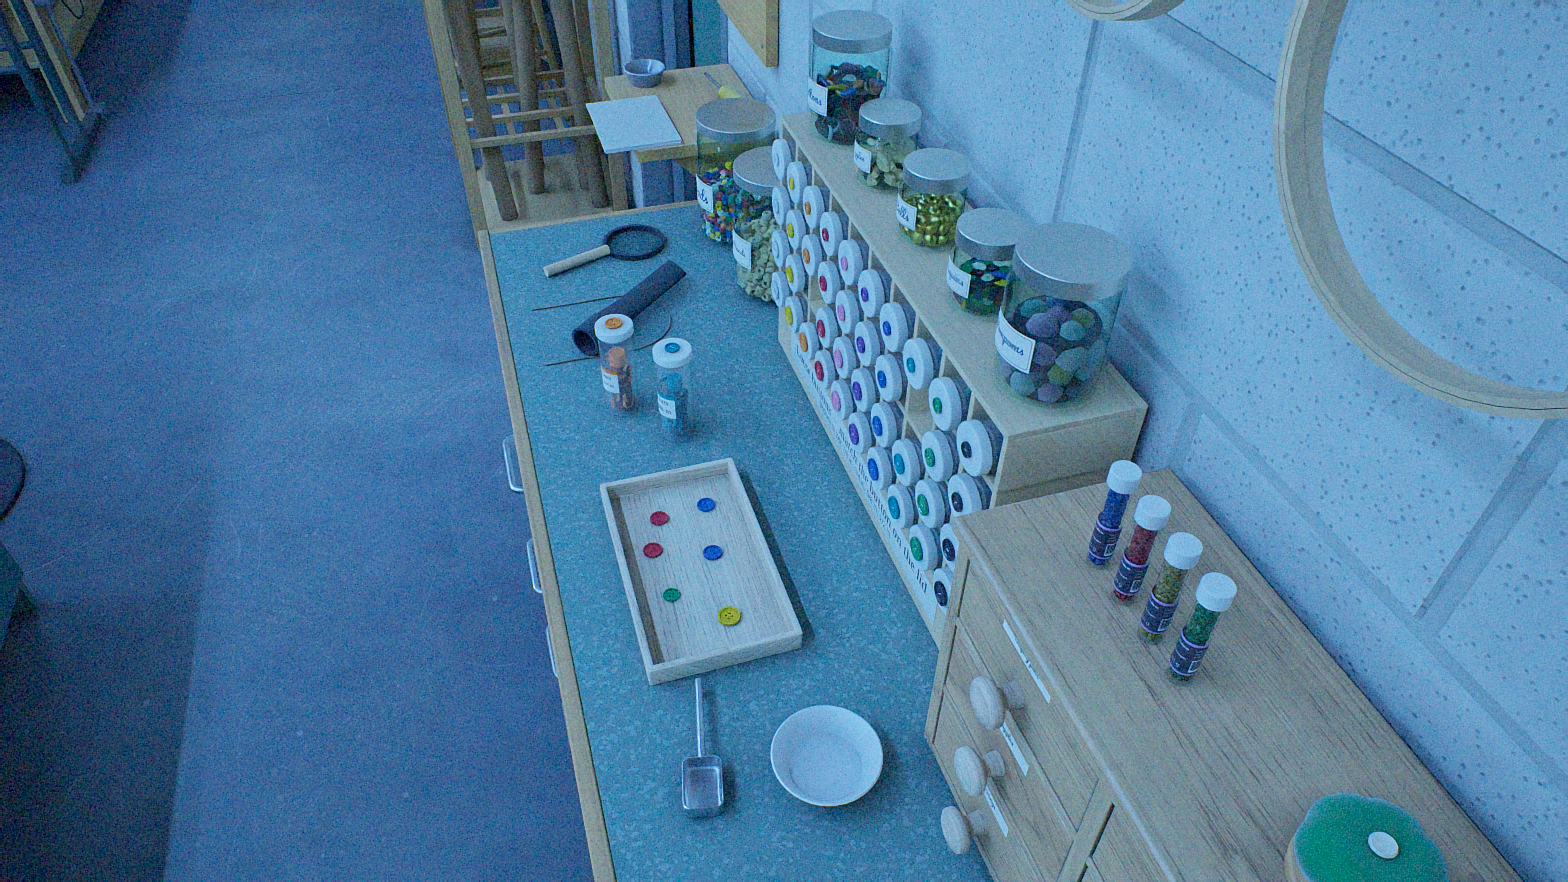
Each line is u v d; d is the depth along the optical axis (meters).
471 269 3.022
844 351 0.988
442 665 1.989
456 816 1.760
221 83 3.965
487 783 1.807
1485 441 0.490
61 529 2.238
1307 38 0.467
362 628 2.052
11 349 2.709
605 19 2.769
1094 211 0.769
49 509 2.282
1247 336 0.635
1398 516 0.549
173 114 3.759
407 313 2.853
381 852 1.712
